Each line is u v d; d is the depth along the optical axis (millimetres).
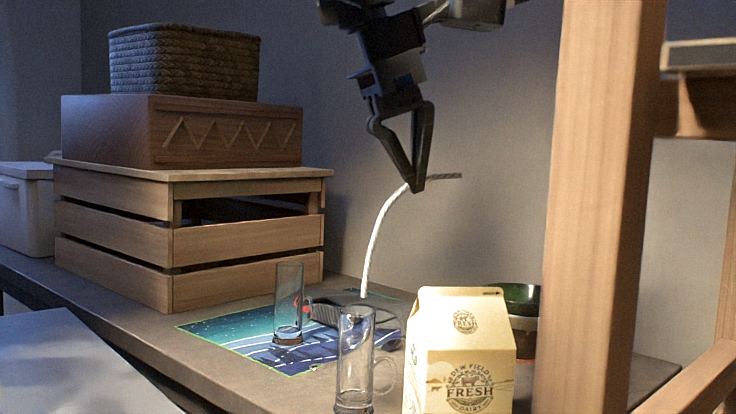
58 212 1160
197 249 933
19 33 1884
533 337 743
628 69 334
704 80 349
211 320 888
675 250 792
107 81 1901
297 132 1140
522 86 927
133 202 956
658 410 514
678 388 563
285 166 1127
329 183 1235
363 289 538
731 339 711
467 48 990
